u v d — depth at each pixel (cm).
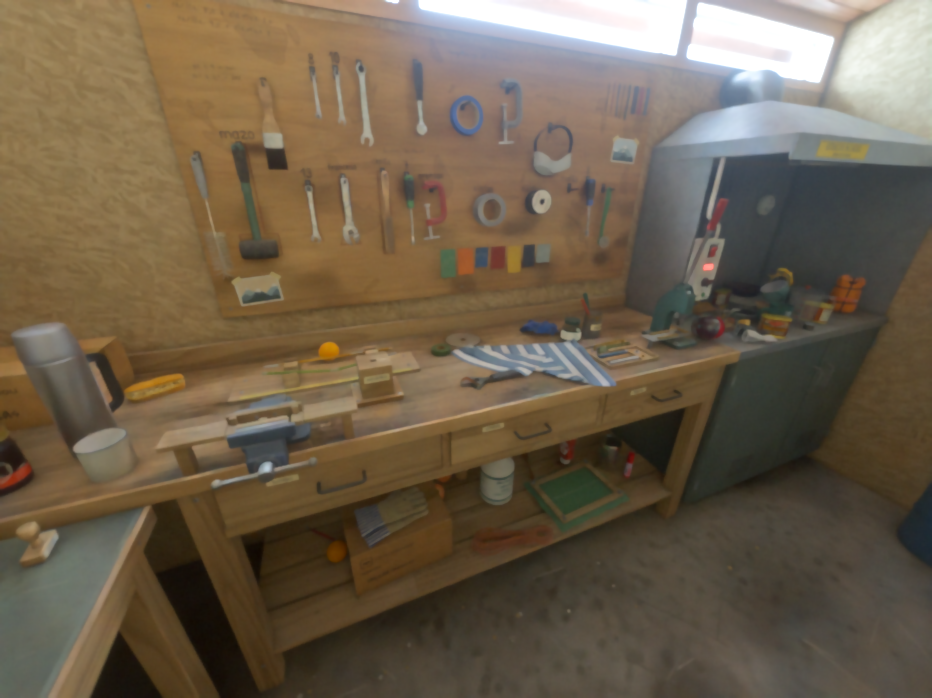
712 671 118.9
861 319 172.4
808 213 198.0
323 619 117.1
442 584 127.9
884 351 178.8
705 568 151.1
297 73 103.3
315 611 119.3
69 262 101.7
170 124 97.4
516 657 122.0
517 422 107.9
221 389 108.8
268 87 99.3
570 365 124.9
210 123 100.3
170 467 78.7
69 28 86.0
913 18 155.8
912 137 144.6
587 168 149.5
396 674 117.5
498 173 136.3
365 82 110.1
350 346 138.7
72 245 100.6
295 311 129.5
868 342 179.0
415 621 131.8
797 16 162.0
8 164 90.5
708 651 124.0
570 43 129.8
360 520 124.7
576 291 174.6
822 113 140.3
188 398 104.1
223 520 85.8
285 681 115.6
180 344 119.8
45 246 98.7
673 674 118.1
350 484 88.8
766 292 193.0
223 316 119.7
